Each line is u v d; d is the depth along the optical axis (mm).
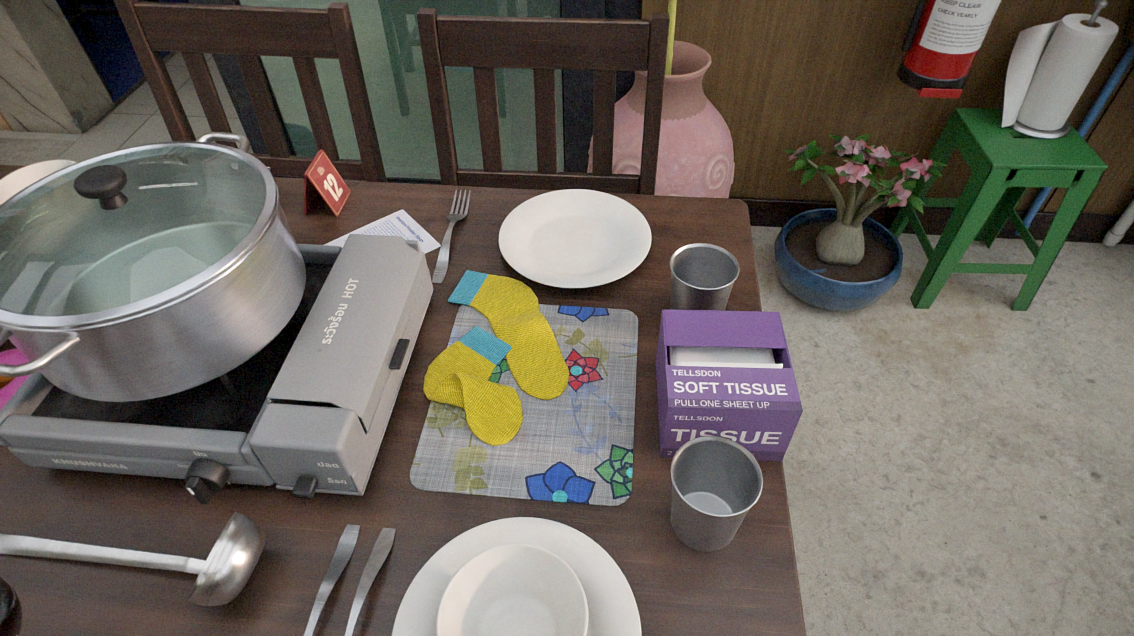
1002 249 1995
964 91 1715
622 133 1578
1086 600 1291
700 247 751
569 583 523
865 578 1325
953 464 1498
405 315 711
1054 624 1261
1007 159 1529
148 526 615
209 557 581
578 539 582
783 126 1835
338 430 573
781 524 609
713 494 628
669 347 675
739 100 1792
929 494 1449
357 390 617
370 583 560
